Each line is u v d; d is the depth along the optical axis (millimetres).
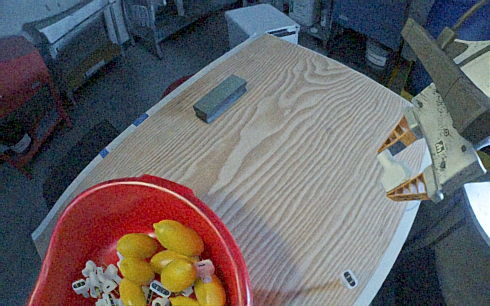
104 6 1681
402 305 873
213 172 592
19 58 1159
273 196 554
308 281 448
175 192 408
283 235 505
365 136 635
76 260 405
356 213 521
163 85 2127
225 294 397
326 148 618
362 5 1608
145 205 460
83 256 430
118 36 2009
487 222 470
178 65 2279
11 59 1142
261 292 441
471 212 498
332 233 500
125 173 597
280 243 495
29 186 1580
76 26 1535
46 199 1509
